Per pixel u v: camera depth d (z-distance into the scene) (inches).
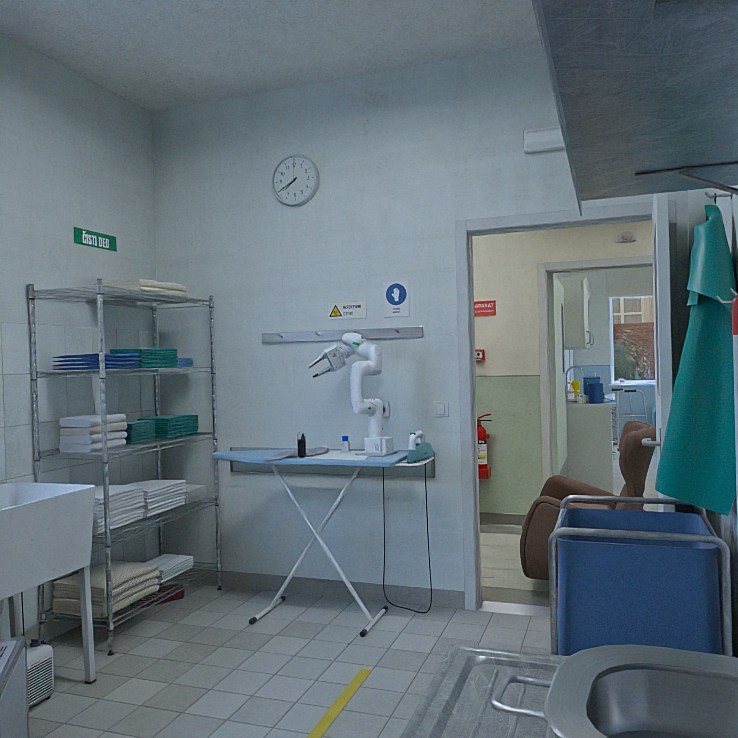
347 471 155.66
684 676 33.78
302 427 160.15
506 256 219.62
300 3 122.66
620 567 80.79
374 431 141.74
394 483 152.91
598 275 417.41
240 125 164.04
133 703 110.64
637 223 206.50
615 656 33.96
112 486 143.27
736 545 86.33
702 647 77.84
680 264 132.74
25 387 133.49
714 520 105.20
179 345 170.93
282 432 161.91
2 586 100.48
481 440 218.41
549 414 216.80
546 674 40.39
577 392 339.27
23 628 130.59
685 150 30.98
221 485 167.70
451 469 148.53
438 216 148.42
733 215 83.98
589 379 276.90
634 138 29.05
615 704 34.11
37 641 112.64
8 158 131.14
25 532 104.05
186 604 156.03
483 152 144.93
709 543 84.04
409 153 150.30
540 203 141.25
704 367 85.56
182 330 170.56
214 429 164.91
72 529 113.16
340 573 142.27
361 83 153.68
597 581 81.63
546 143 138.28
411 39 137.45
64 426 134.46
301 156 157.19
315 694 111.92
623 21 18.88
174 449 172.01
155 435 155.52
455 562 148.64
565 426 259.44
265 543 163.97
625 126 27.50
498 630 136.22
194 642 134.40
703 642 77.81
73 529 113.37
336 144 155.96
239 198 164.52
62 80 144.59
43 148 139.30
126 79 152.85
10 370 130.26
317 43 138.07
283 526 162.29
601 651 34.38
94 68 146.90
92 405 150.46
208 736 100.18
